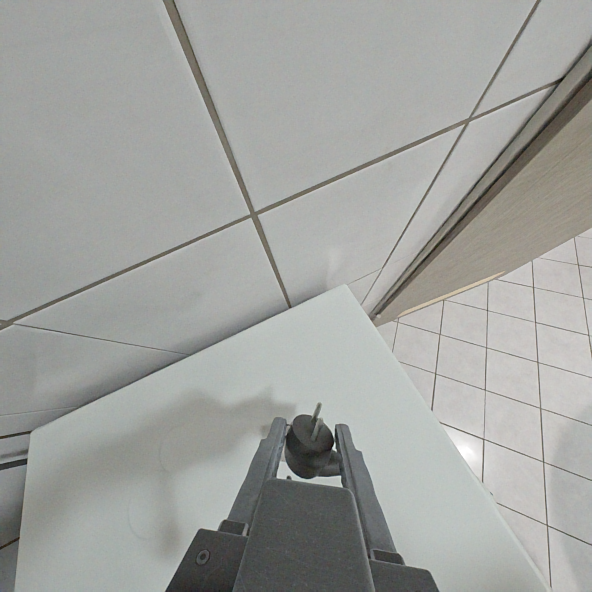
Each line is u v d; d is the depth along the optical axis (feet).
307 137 0.415
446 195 0.860
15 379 0.684
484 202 0.921
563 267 3.584
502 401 2.949
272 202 0.515
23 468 1.056
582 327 3.184
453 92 0.467
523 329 3.281
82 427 0.906
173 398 0.905
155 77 0.267
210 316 0.887
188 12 0.237
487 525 0.630
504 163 0.768
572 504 2.463
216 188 0.424
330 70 0.338
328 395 0.829
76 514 0.781
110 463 0.835
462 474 0.684
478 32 0.383
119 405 0.924
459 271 1.948
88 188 0.335
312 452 0.479
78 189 0.331
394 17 0.316
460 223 1.067
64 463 0.858
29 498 0.823
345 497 0.215
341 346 0.899
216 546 0.226
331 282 1.149
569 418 2.781
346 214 0.683
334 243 0.808
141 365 1.018
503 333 3.296
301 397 0.839
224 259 0.618
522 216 1.214
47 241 0.376
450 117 0.524
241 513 0.296
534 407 2.874
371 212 0.735
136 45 0.241
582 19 0.449
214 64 0.279
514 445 2.743
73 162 0.302
